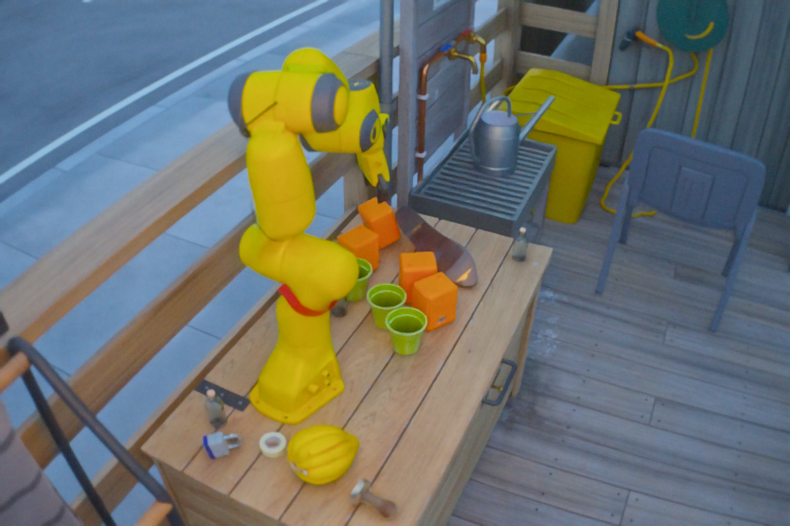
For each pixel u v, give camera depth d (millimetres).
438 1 2127
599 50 3225
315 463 1203
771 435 2029
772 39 2770
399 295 1643
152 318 1364
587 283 2734
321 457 1208
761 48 2821
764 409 2130
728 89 3015
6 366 847
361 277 1751
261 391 1419
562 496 1894
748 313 2564
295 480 1273
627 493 1888
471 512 1857
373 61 1893
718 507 1811
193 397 1443
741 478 1894
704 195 2154
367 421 1404
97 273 1103
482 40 2369
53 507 949
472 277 1760
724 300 2411
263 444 1322
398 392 1473
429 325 1617
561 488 1918
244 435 1362
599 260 2865
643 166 2243
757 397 2181
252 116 1125
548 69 3442
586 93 3085
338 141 1505
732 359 2348
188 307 1479
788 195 3141
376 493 1253
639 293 2680
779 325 2496
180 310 1453
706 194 2147
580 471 1968
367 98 1522
